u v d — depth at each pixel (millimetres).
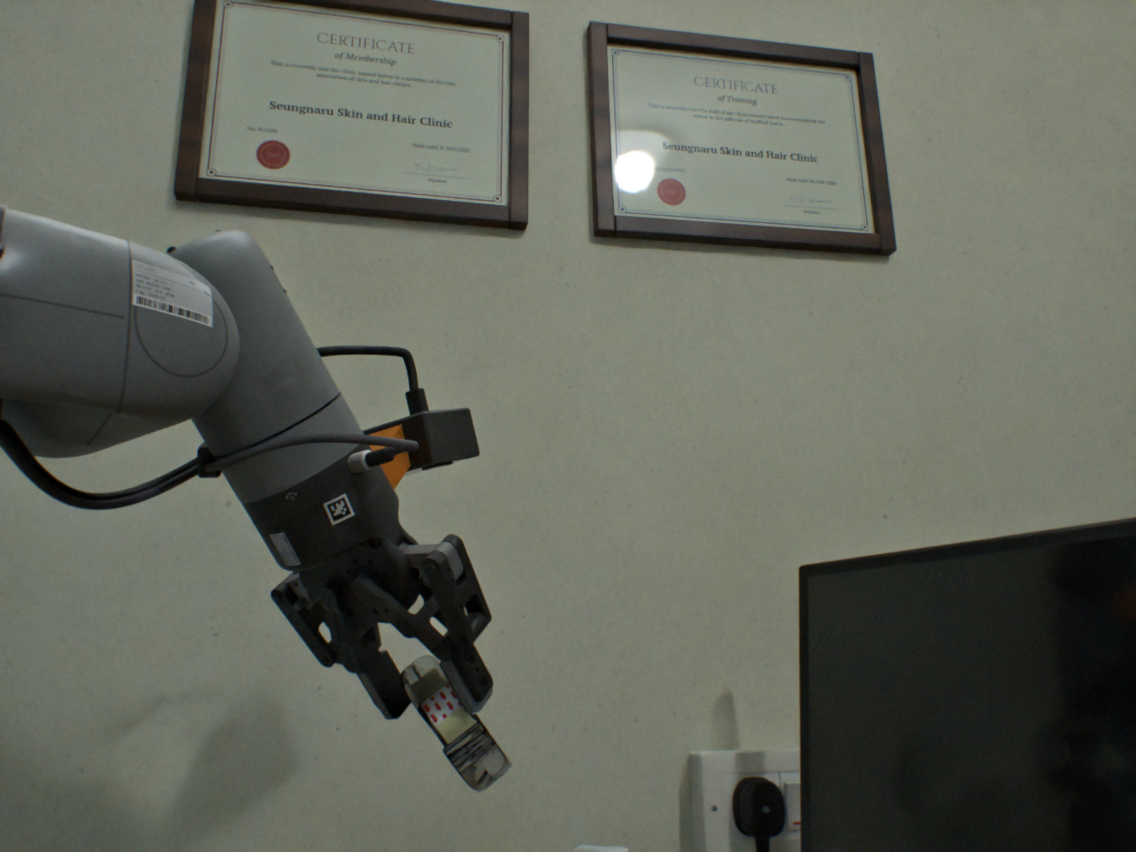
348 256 878
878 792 647
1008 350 998
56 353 357
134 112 871
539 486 859
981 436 966
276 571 795
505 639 819
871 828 646
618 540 862
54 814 719
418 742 784
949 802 596
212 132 874
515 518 848
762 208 974
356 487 511
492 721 800
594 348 904
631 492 876
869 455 935
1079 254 1049
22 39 867
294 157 884
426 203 889
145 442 800
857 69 1038
